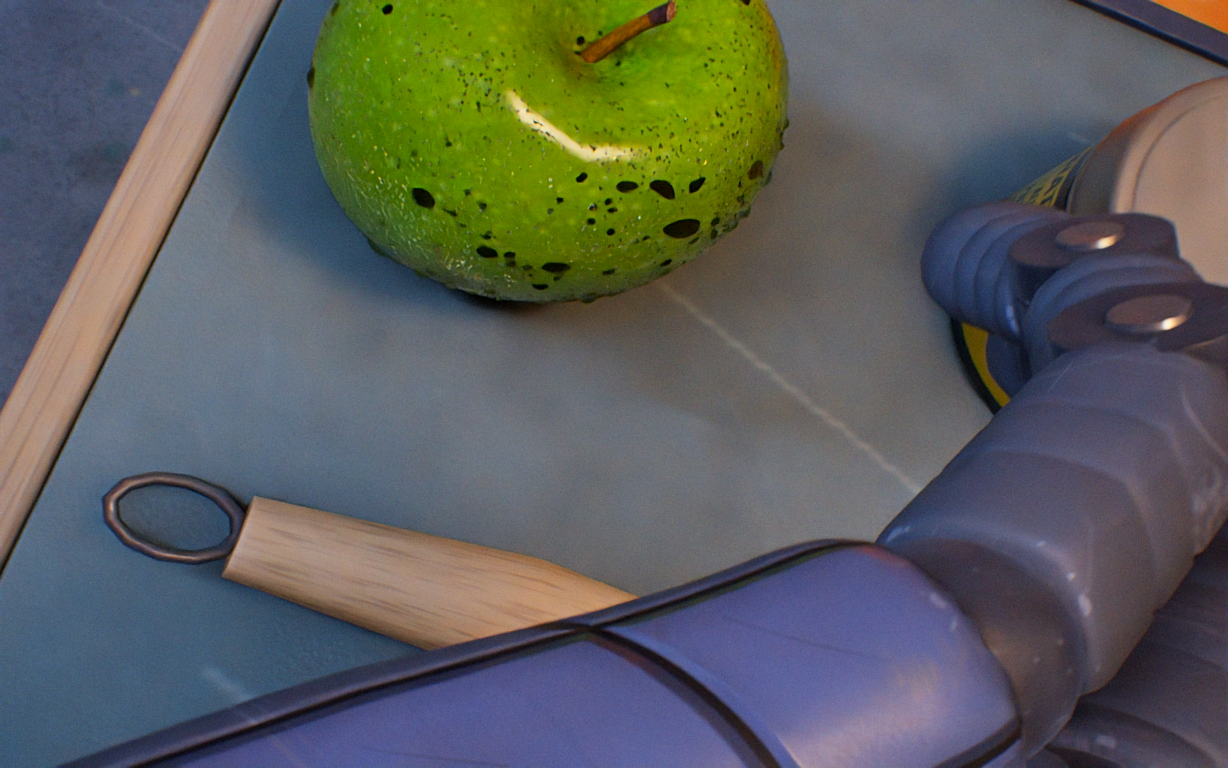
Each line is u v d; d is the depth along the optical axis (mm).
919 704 103
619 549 386
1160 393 129
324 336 379
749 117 336
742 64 336
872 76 434
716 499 395
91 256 369
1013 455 122
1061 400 129
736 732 100
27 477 354
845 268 419
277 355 375
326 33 342
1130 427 125
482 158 323
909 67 438
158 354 368
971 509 117
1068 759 124
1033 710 109
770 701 101
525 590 353
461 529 377
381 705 99
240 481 366
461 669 102
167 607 356
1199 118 381
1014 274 159
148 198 375
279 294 378
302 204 385
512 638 105
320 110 342
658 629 104
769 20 346
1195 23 462
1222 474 131
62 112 1269
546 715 99
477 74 320
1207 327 135
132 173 376
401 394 380
